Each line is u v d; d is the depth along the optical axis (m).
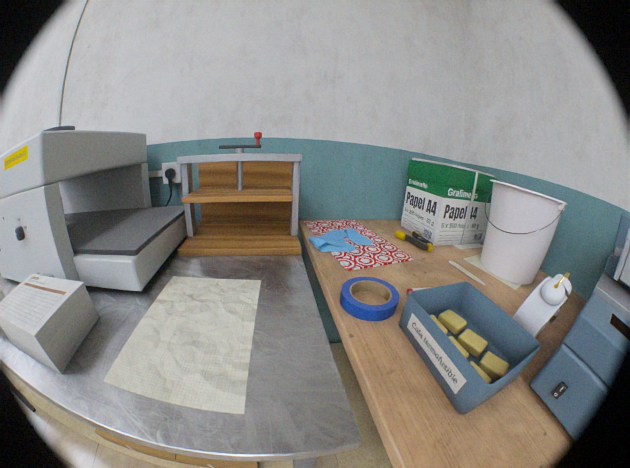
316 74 0.708
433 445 0.141
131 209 0.613
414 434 0.161
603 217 0.250
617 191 0.182
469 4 0.516
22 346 0.103
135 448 0.363
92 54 0.430
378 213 0.958
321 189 0.877
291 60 0.672
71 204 0.557
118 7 0.362
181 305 0.355
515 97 0.532
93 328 0.240
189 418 0.167
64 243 0.269
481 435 0.132
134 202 0.631
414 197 0.790
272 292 0.427
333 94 0.747
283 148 0.794
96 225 0.449
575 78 0.221
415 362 0.266
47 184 0.211
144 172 0.622
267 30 0.606
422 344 0.271
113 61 0.492
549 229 0.359
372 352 0.291
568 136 0.345
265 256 0.573
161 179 0.741
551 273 0.468
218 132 0.727
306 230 0.778
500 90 0.596
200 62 0.608
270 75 0.683
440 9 0.613
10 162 0.140
